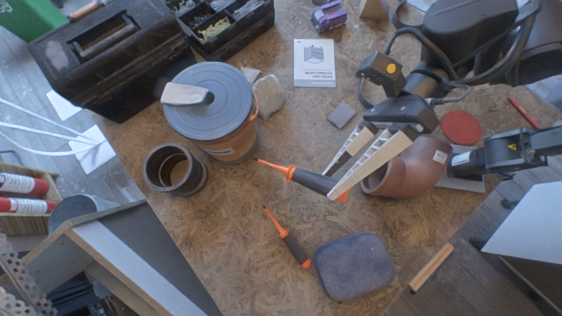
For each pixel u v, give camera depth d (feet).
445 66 0.790
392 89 0.931
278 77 2.397
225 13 2.263
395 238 1.907
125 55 1.733
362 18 2.605
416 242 1.894
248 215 1.988
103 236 1.891
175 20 1.798
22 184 3.906
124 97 2.030
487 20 0.661
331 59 2.443
